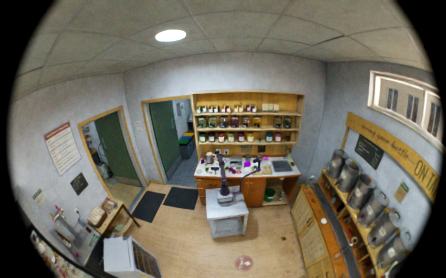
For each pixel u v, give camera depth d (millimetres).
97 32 376
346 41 610
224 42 1335
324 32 648
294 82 1933
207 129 2178
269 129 2097
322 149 2129
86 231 769
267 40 1186
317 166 2274
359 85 1047
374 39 311
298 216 1802
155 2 369
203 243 1757
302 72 1841
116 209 1433
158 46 1142
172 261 1379
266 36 1055
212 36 1099
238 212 1589
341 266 527
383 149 691
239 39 1220
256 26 832
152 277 841
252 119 2250
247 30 939
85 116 1264
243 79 2004
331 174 1478
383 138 696
